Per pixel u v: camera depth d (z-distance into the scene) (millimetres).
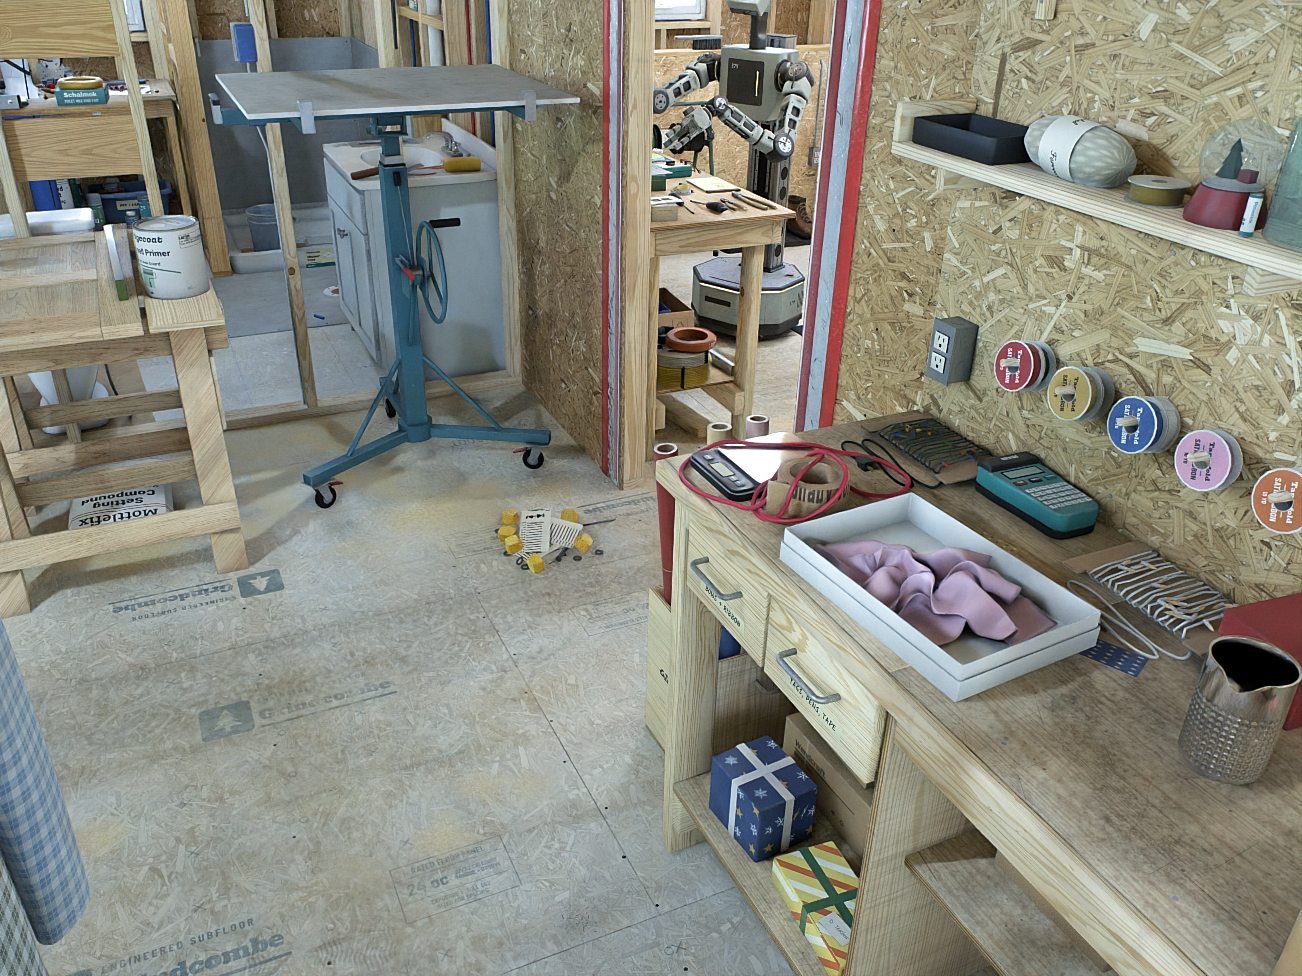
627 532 3379
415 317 3501
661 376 3839
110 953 1996
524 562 3213
